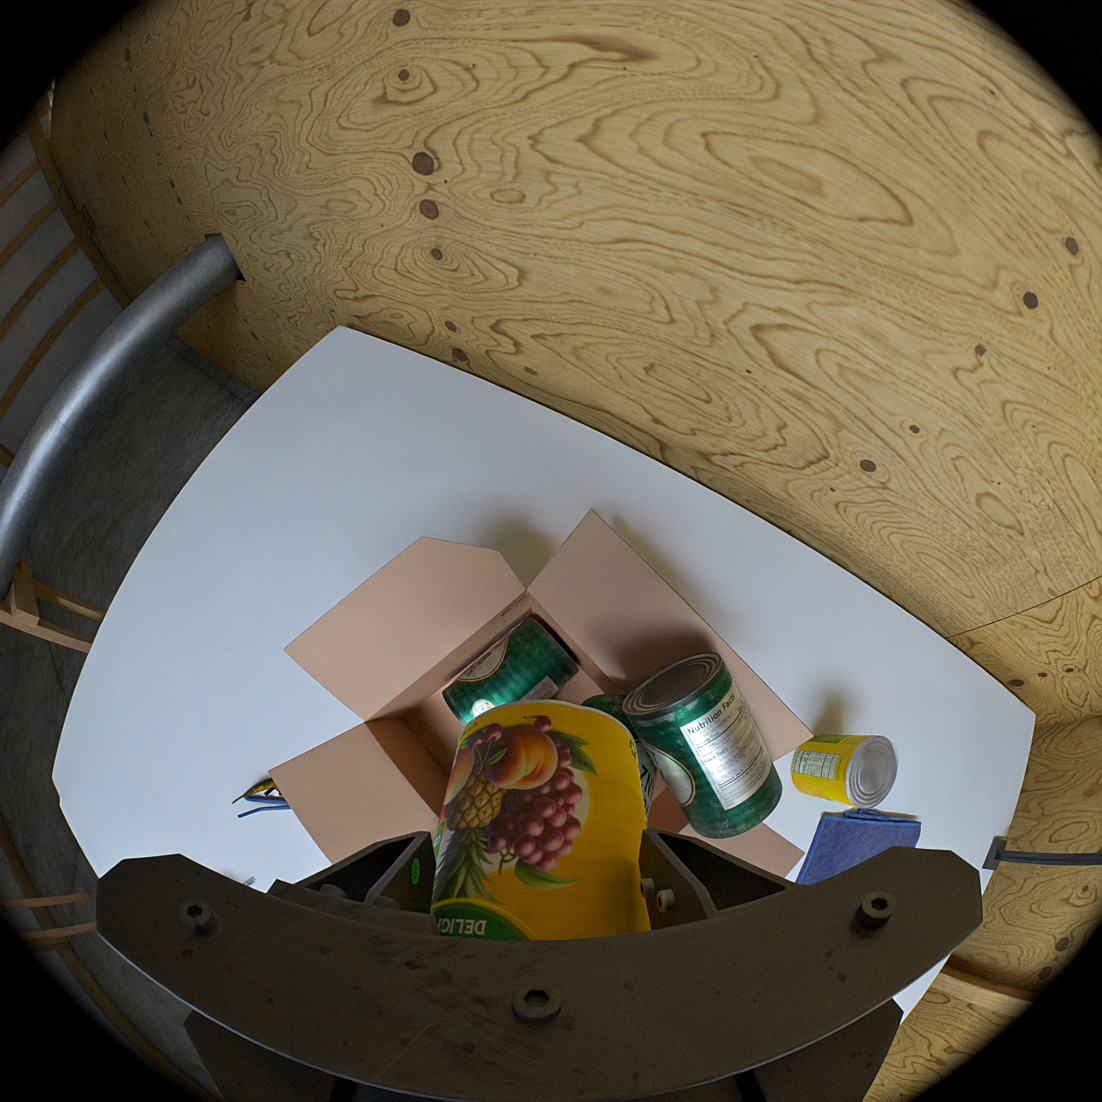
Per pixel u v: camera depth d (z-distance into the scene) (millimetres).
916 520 346
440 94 219
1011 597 294
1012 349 148
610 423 547
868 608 424
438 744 358
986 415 205
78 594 1160
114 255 1236
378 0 108
